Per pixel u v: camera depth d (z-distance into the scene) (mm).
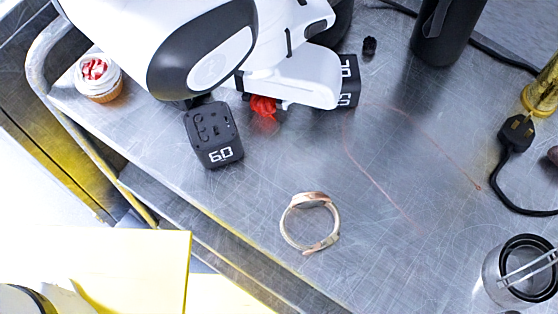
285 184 620
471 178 643
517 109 691
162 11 335
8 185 1452
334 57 534
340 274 583
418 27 666
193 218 925
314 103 577
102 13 349
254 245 602
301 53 527
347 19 682
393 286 582
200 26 344
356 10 736
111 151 1072
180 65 348
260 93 583
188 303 1356
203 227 920
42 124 822
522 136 646
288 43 467
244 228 595
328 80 525
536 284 584
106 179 1116
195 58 349
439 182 637
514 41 795
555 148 643
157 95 374
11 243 622
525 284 595
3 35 638
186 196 607
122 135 628
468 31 637
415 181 635
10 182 1456
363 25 725
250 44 398
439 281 588
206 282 1382
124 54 353
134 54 347
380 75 693
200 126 572
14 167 1476
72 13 369
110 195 1171
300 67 522
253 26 378
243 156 630
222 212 600
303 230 599
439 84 695
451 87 695
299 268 582
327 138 649
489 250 608
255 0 380
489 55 724
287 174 625
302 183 622
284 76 518
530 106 682
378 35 720
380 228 608
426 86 692
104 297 608
